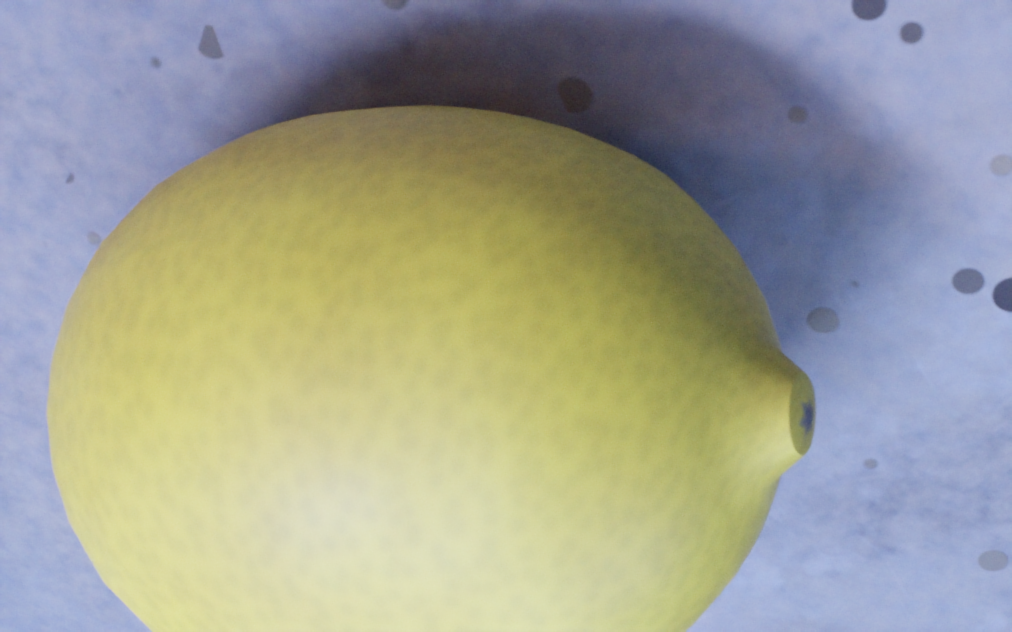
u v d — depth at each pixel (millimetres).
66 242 180
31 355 192
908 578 189
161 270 131
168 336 128
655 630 132
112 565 138
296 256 125
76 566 215
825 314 168
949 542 185
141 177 172
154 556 132
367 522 122
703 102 155
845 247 162
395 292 122
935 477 179
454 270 122
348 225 126
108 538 136
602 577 124
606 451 121
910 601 192
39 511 210
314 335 122
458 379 120
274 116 164
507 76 156
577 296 122
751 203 161
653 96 155
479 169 128
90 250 180
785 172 158
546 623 126
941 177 155
